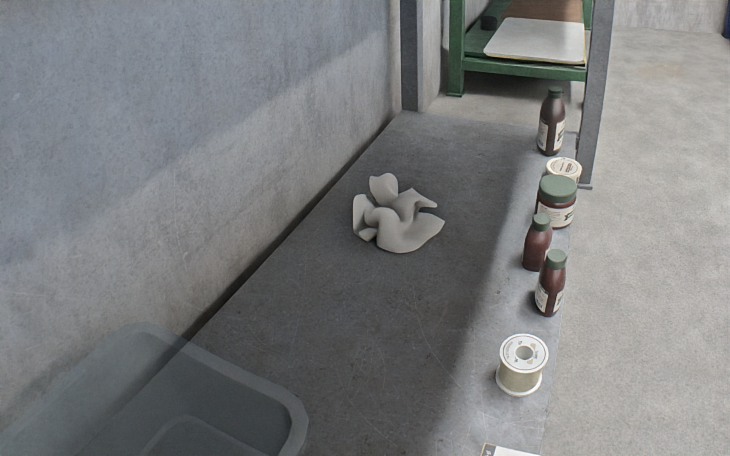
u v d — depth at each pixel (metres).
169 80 0.529
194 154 0.571
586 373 0.579
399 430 0.384
